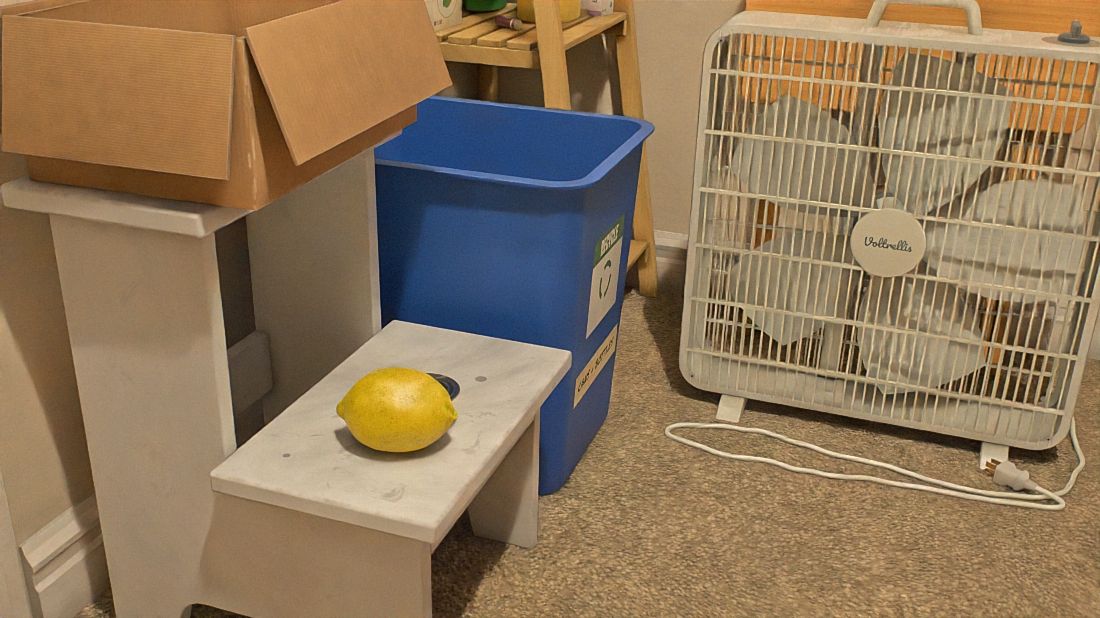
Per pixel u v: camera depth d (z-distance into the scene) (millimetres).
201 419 939
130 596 1058
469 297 1219
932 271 1415
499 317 1216
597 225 1220
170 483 981
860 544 1241
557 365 1122
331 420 1008
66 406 1060
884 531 1266
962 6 1277
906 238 1346
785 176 1422
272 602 994
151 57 801
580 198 1144
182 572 1020
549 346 1215
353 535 930
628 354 1673
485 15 1647
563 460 1305
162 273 892
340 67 886
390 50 967
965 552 1232
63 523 1074
